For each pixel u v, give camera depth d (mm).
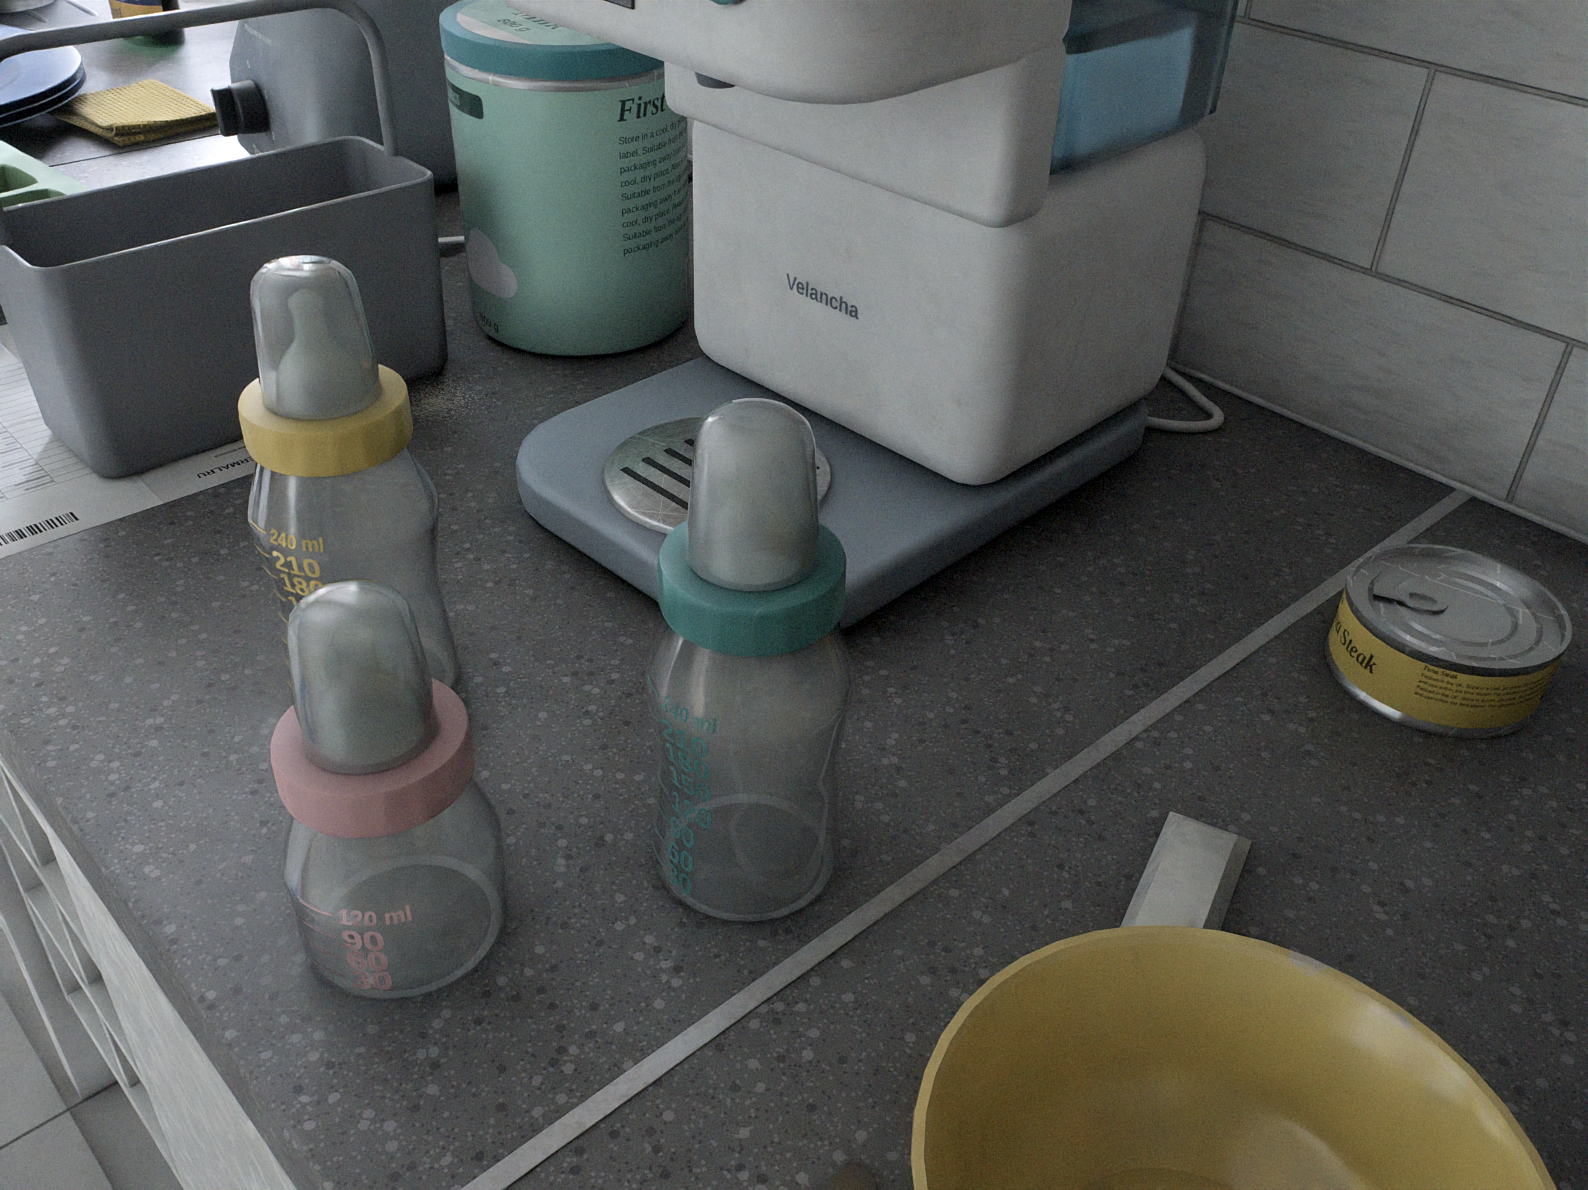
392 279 728
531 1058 427
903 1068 429
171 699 554
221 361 683
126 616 596
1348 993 381
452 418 742
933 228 580
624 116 727
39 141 1055
